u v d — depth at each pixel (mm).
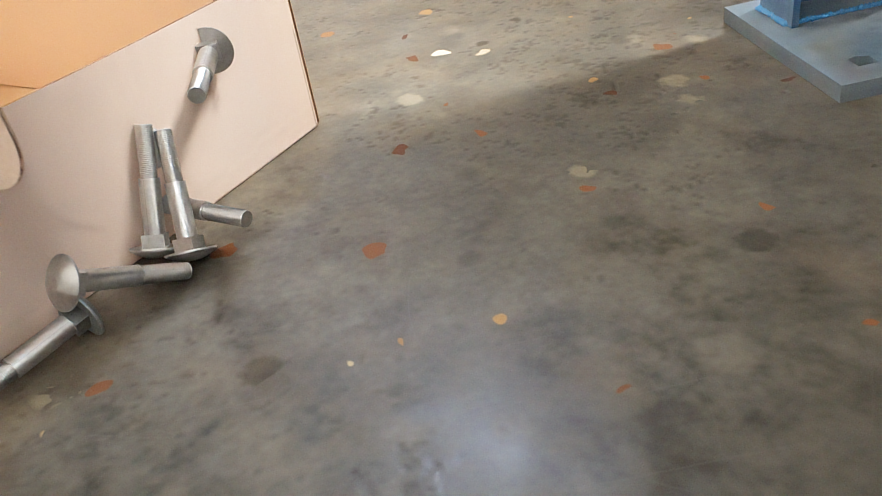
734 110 497
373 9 746
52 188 408
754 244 390
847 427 300
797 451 294
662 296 369
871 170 426
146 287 435
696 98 516
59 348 404
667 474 293
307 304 402
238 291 420
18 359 381
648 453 301
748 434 302
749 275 373
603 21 641
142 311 418
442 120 545
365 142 535
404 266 416
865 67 493
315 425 336
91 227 429
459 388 340
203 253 438
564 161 478
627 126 501
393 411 335
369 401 342
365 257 428
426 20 703
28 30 654
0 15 660
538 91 559
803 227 396
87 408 366
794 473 287
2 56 686
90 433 353
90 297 435
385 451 319
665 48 583
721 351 337
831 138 456
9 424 365
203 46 465
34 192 401
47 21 638
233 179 505
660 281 378
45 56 661
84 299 395
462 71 605
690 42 585
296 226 463
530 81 574
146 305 422
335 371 360
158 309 417
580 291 380
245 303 411
